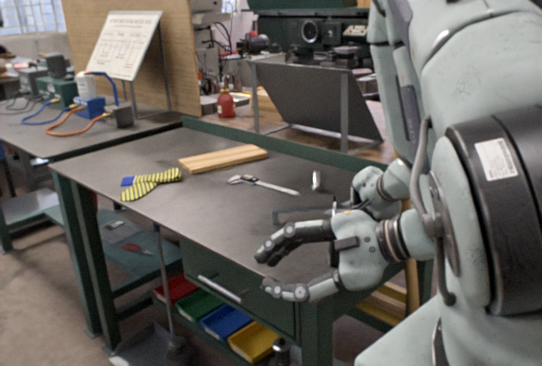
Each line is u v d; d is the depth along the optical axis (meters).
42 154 1.760
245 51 6.033
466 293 0.308
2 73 3.488
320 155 1.563
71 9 2.716
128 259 2.349
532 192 0.248
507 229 0.249
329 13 7.138
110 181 1.529
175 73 2.197
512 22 0.322
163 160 1.687
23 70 2.625
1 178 3.991
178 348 1.723
